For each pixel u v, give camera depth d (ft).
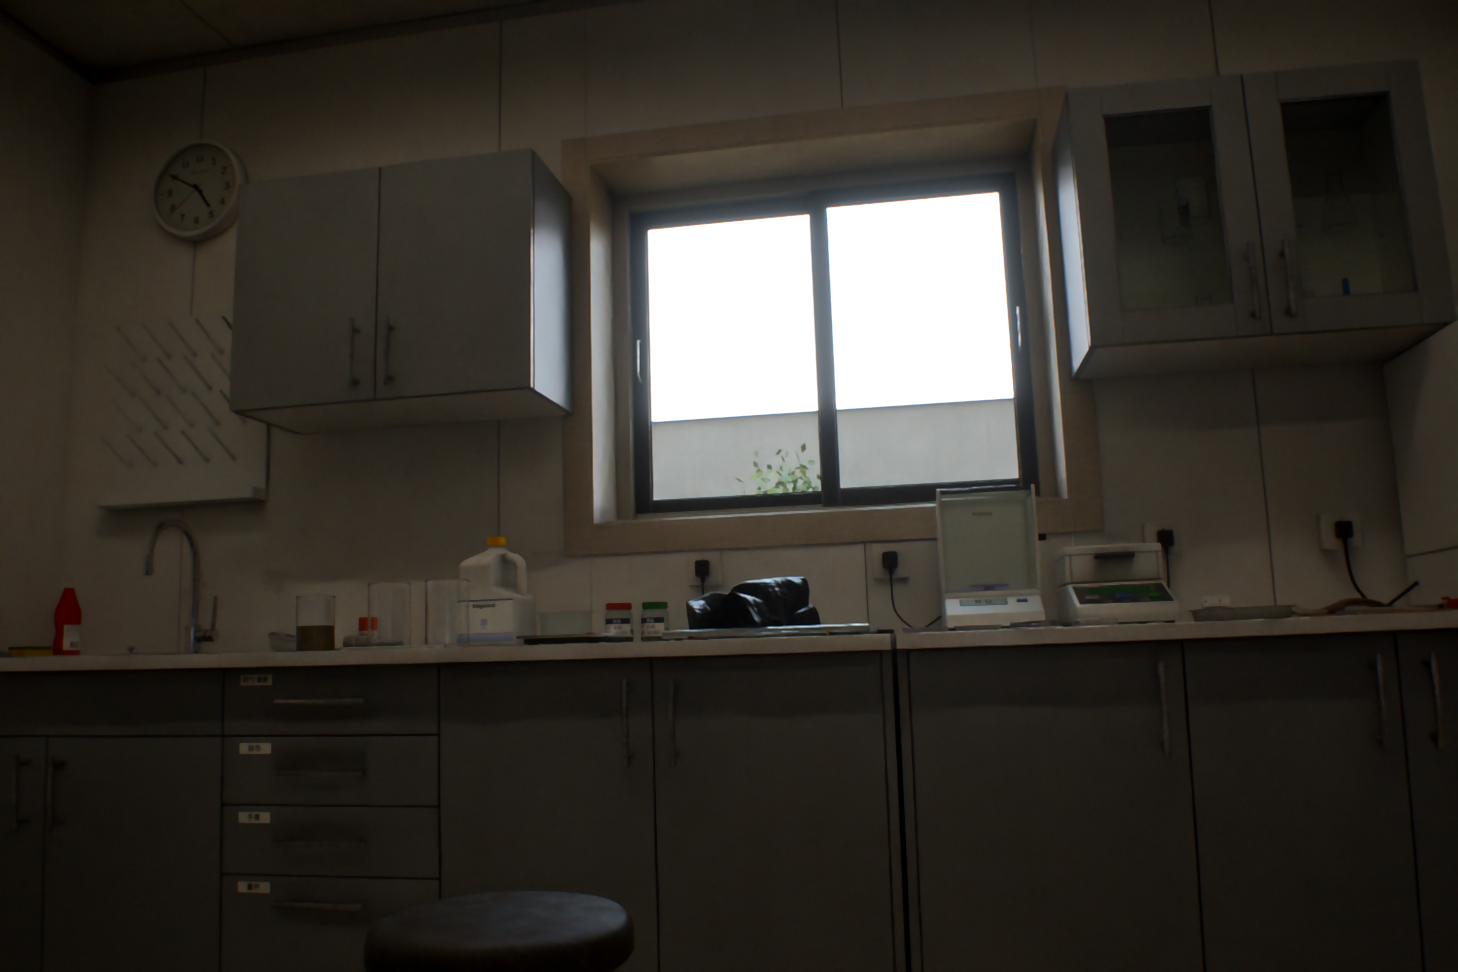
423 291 8.739
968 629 6.796
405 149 10.147
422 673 7.416
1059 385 8.796
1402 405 7.947
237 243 9.108
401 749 7.371
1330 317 7.501
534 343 8.583
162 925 7.511
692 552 9.037
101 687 7.837
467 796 7.248
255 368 8.918
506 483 9.530
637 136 9.721
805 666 6.975
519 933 4.165
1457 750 6.240
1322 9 8.835
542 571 9.368
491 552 8.856
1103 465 8.672
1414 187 7.511
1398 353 8.175
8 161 9.777
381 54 10.334
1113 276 7.802
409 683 7.423
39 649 9.388
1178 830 6.458
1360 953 6.188
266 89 10.514
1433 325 7.432
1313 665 6.446
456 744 7.309
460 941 4.062
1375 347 7.982
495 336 8.576
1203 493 8.510
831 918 6.741
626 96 9.822
